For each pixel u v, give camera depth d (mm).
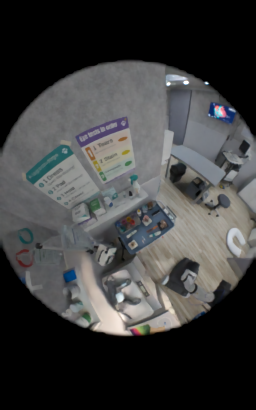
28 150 178
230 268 810
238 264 660
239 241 983
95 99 190
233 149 1327
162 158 653
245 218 1180
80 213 469
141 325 321
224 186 1813
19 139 130
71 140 264
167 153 635
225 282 305
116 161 451
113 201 648
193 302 716
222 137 1352
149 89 217
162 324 297
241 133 887
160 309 446
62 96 128
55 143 234
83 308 255
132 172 589
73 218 458
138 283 636
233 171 1354
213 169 1196
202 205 1710
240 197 1471
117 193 676
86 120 237
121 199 646
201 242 1314
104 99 203
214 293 313
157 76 167
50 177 307
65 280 343
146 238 856
